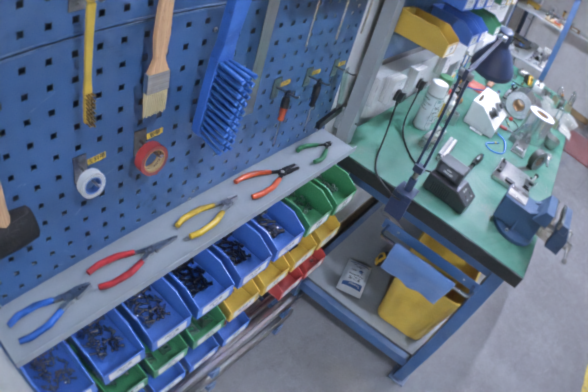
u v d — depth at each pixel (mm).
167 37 543
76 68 495
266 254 995
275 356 1625
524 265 1124
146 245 786
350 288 1767
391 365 1697
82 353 689
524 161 1612
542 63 2857
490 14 1593
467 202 1219
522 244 1183
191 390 1235
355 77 1264
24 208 496
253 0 688
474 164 1446
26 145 493
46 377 639
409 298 1553
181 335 959
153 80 570
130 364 726
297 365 1615
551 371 1788
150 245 789
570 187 3322
